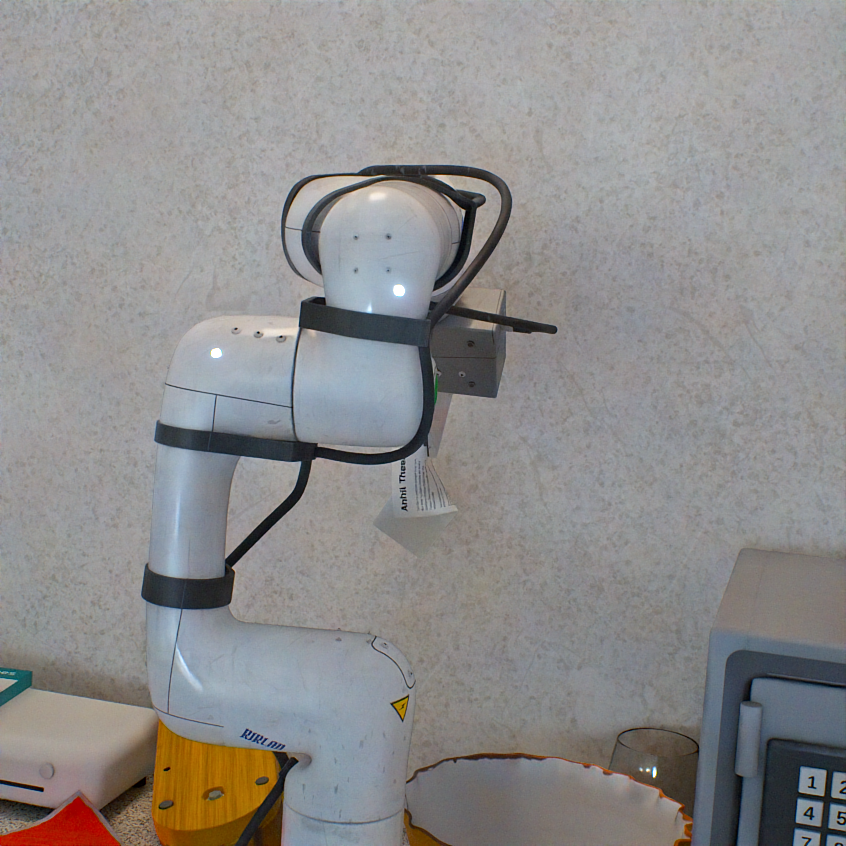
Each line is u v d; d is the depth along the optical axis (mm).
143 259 1486
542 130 1357
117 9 1471
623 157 1338
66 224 1508
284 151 1432
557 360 1372
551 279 1367
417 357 891
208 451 894
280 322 909
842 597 1126
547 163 1359
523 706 1411
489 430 1397
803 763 992
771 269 1309
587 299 1359
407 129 1395
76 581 1541
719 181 1315
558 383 1374
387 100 1398
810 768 989
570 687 1396
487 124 1372
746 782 1014
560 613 1392
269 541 1473
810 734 998
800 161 1294
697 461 1342
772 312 1312
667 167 1327
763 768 1010
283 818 928
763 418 1322
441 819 1236
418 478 1307
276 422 900
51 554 1546
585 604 1384
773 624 1027
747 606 1076
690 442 1343
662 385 1346
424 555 1427
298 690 892
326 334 894
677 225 1329
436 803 1237
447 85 1380
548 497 1386
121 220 1489
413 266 878
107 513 1523
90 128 1491
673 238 1331
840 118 1281
